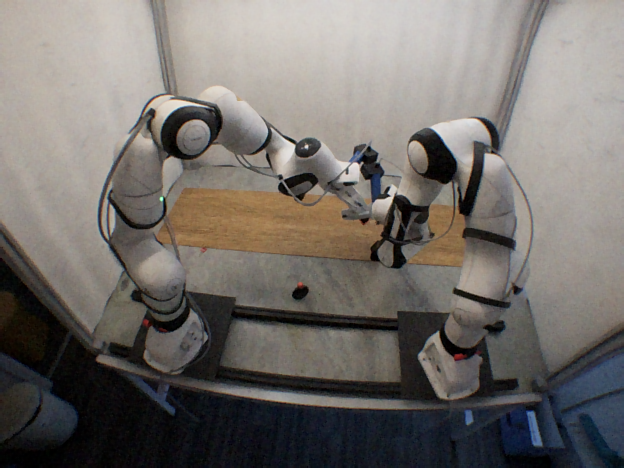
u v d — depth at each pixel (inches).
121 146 22.09
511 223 22.80
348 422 59.88
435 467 51.67
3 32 22.08
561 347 32.42
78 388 60.61
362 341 39.05
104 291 41.41
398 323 39.18
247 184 61.49
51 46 26.29
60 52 27.52
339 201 57.82
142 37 42.42
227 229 52.72
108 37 34.52
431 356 34.10
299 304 42.95
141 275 25.99
